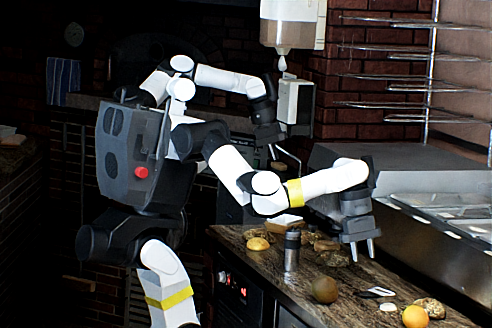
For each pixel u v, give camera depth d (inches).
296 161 176.73
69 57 218.97
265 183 127.35
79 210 222.90
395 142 171.52
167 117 135.23
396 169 147.15
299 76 175.01
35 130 225.63
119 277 220.15
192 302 146.42
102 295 222.52
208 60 203.43
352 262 147.22
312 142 170.82
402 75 165.76
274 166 179.60
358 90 168.04
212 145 131.94
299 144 175.58
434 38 166.29
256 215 130.53
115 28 212.73
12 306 208.69
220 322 161.25
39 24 222.07
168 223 141.52
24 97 226.32
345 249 153.63
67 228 225.10
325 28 165.97
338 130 168.12
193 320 147.02
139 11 209.71
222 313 160.39
